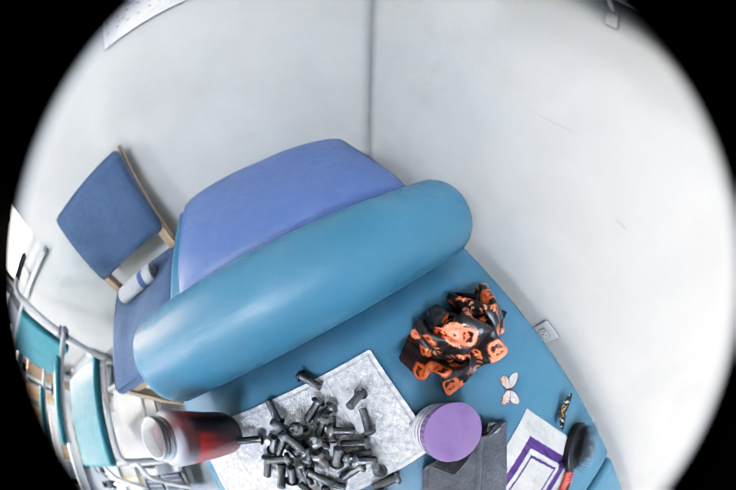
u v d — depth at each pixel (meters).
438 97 0.443
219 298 0.191
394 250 0.257
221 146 0.516
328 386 0.275
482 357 0.274
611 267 0.251
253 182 0.388
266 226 0.326
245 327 0.194
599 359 0.310
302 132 0.663
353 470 0.196
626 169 0.153
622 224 0.202
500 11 0.139
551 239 0.379
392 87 0.551
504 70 0.252
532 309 0.505
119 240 0.350
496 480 0.181
